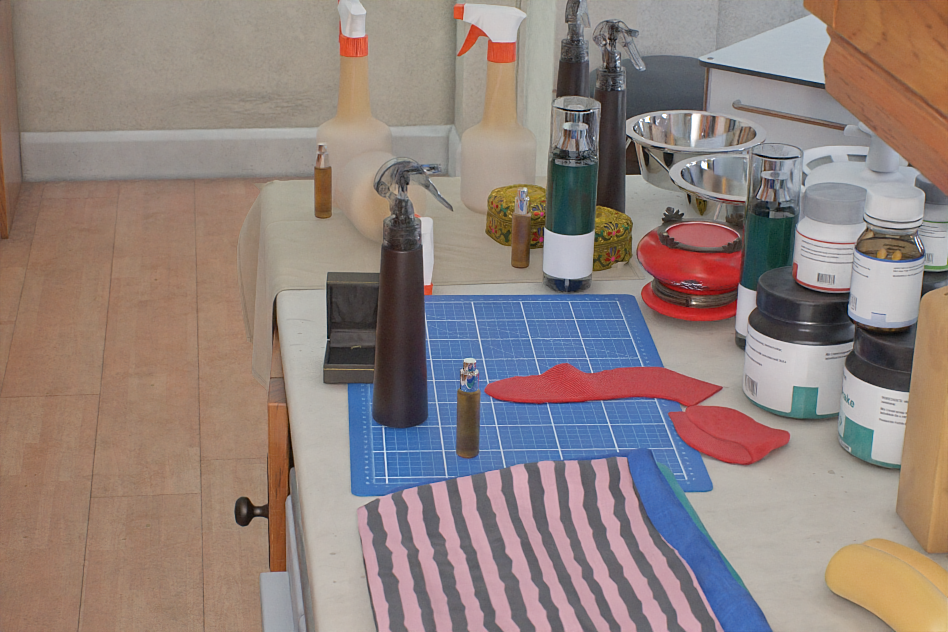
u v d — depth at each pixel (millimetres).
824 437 1719
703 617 1339
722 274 1915
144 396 3982
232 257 4759
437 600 1391
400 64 5312
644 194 2350
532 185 2200
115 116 5257
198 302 4475
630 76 3632
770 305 1734
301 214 2249
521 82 5211
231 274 4650
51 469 3663
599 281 2070
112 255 4752
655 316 1980
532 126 4132
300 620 1590
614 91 2160
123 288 4548
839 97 1182
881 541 1448
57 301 4462
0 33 4805
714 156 2193
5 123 4862
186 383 4048
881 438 1651
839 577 1434
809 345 1720
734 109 3126
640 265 2119
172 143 5289
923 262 1639
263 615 1710
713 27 3891
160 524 3470
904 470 1562
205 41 5215
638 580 1417
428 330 1925
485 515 1489
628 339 1915
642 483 1552
